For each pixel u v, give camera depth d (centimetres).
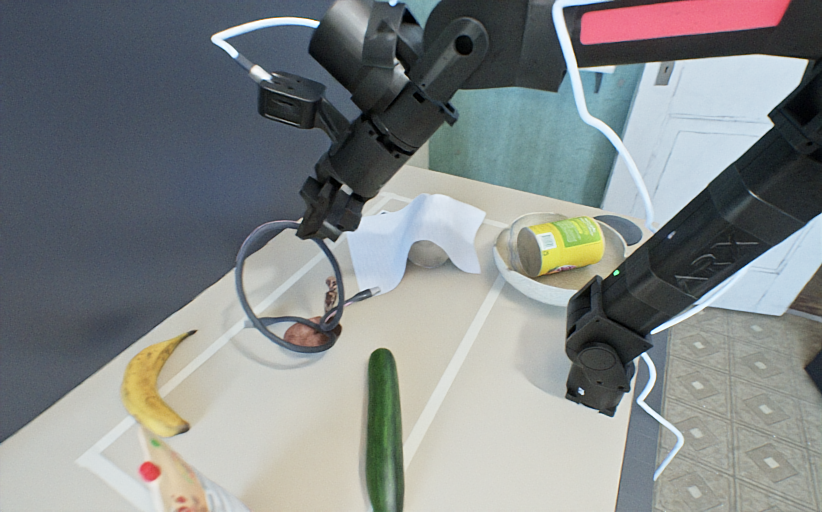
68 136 42.9
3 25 36.5
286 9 62.4
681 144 138.1
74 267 46.9
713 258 31.5
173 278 58.5
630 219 76.0
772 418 136.6
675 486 121.2
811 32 22.0
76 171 44.5
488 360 52.6
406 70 31.6
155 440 26.5
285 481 41.8
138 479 42.3
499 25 26.1
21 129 39.5
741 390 144.9
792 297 163.1
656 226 74.1
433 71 28.4
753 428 134.2
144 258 53.9
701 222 31.2
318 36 30.0
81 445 45.2
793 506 116.4
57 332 47.3
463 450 43.8
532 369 51.4
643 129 137.6
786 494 118.9
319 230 32.3
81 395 50.1
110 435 46.0
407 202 82.4
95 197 46.8
